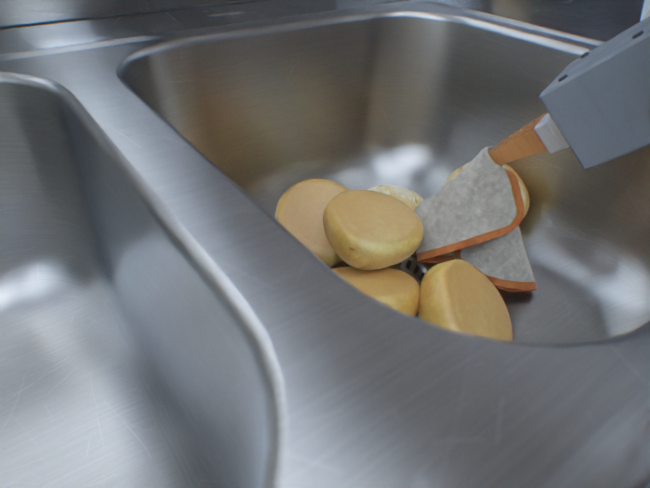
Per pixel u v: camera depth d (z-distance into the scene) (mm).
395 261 397
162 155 243
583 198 463
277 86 491
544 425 127
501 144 389
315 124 543
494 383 137
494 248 429
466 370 140
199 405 249
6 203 387
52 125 342
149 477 298
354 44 523
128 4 485
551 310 431
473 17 514
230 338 169
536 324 417
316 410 129
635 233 434
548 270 472
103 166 268
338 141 575
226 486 254
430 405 131
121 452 313
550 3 594
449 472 116
